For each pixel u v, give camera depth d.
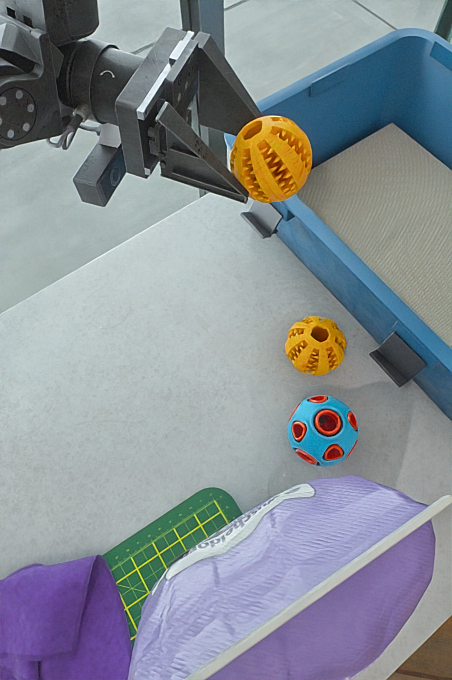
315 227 0.494
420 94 0.661
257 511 0.298
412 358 0.453
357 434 0.484
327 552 0.254
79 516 0.506
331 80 0.593
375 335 0.568
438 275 0.585
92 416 0.552
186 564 0.279
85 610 0.463
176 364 0.577
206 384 0.565
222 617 0.243
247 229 0.661
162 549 0.486
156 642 0.248
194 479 0.519
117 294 0.622
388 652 0.447
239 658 0.233
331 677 0.254
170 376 0.571
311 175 0.659
